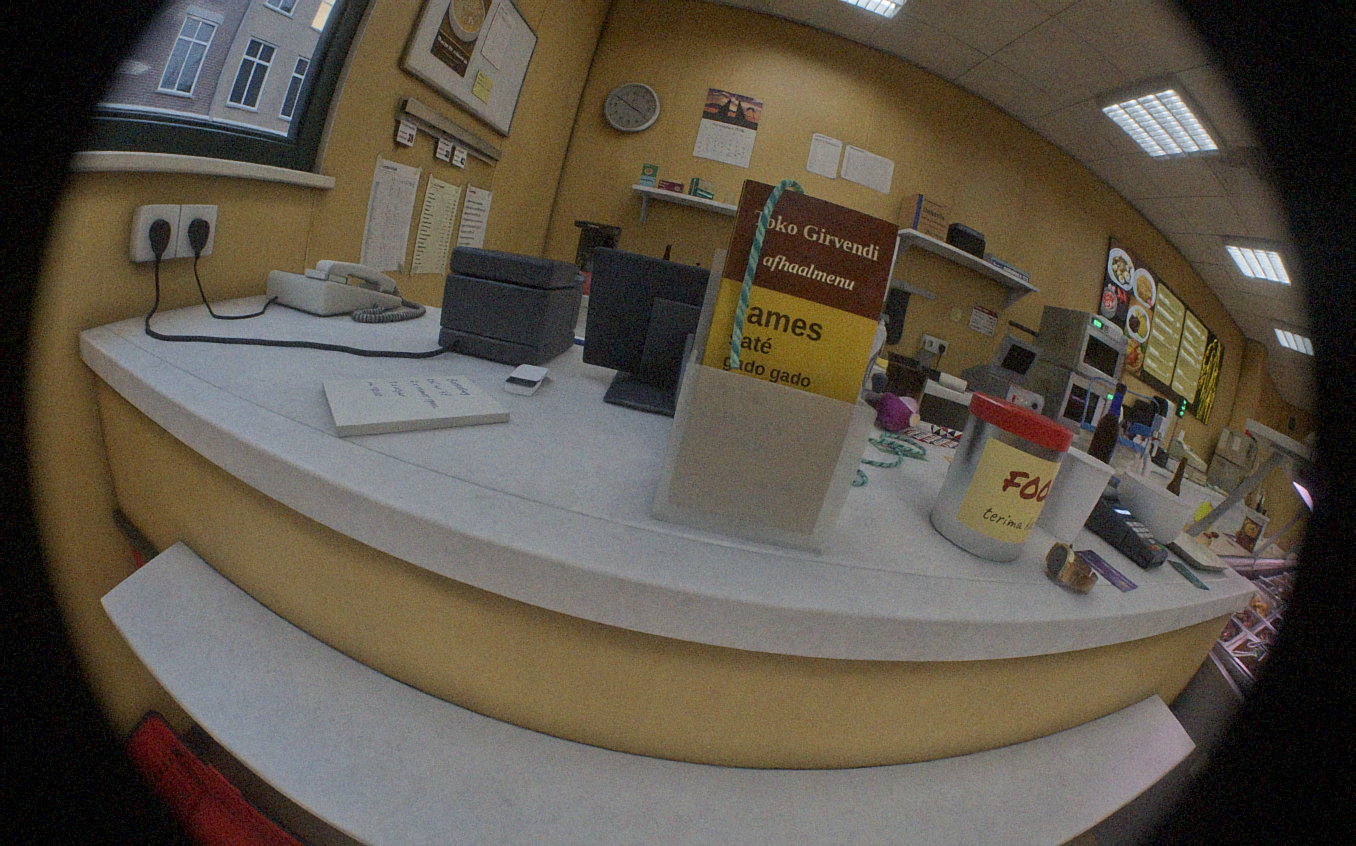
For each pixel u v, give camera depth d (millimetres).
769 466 270
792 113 2091
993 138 2008
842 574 259
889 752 303
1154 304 2123
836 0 1518
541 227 2214
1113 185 1913
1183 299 2083
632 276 488
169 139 290
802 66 2005
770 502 290
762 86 2057
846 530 319
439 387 384
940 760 307
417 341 555
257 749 165
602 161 2214
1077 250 2134
